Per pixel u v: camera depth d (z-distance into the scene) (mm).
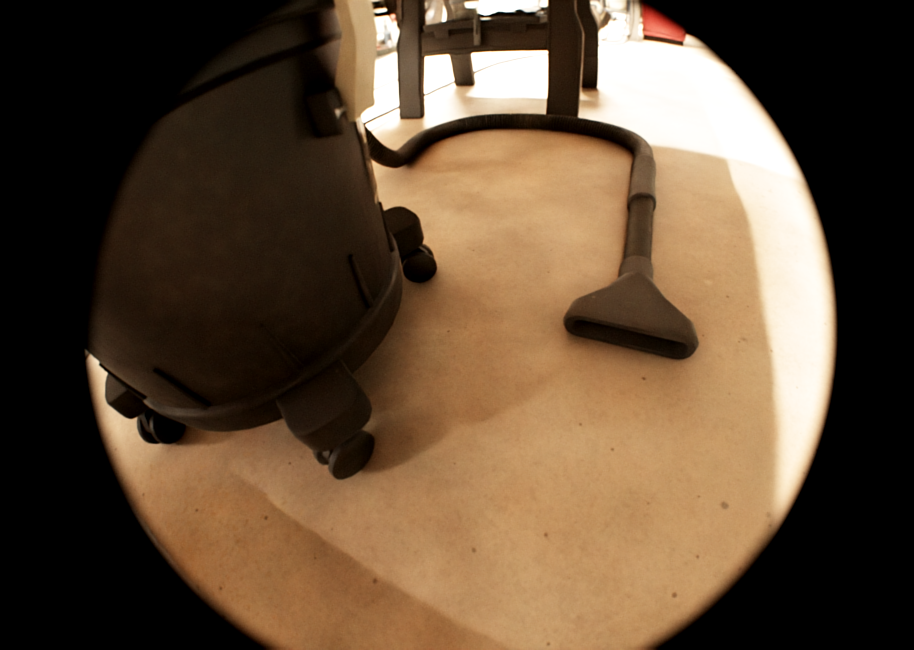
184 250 148
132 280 141
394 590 233
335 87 166
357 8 146
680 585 208
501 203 581
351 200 228
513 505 266
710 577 206
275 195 169
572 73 749
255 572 246
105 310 144
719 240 454
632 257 389
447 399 338
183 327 174
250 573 245
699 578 208
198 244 151
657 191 558
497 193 606
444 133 817
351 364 282
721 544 220
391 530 263
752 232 459
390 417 332
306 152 176
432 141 808
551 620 209
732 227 471
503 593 225
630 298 347
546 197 578
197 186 136
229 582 240
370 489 287
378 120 1036
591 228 502
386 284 304
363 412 249
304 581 241
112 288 137
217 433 340
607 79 1136
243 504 286
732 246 442
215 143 133
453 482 284
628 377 330
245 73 127
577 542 241
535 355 361
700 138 708
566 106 799
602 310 340
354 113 181
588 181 602
